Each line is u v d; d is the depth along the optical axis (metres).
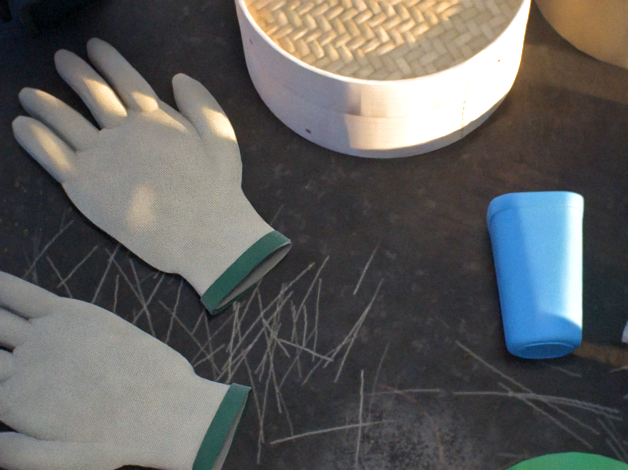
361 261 0.954
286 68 0.917
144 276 0.956
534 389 0.910
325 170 0.984
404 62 0.905
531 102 1.000
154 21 1.044
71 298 0.952
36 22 1.029
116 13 1.049
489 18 0.917
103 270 0.959
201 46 1.032
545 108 0.998
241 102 1.010
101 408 0.894
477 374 0.916
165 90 1.018
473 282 0.944
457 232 0.960
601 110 0.995
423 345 0.926
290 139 0.996
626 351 0.918
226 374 0.924
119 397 0.896
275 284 0.949
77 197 0.967
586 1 0.979
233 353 0.930
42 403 0.899
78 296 0.952
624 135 0.986
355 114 0.931
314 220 0.968
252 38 0.933
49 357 0.913
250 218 0.952
